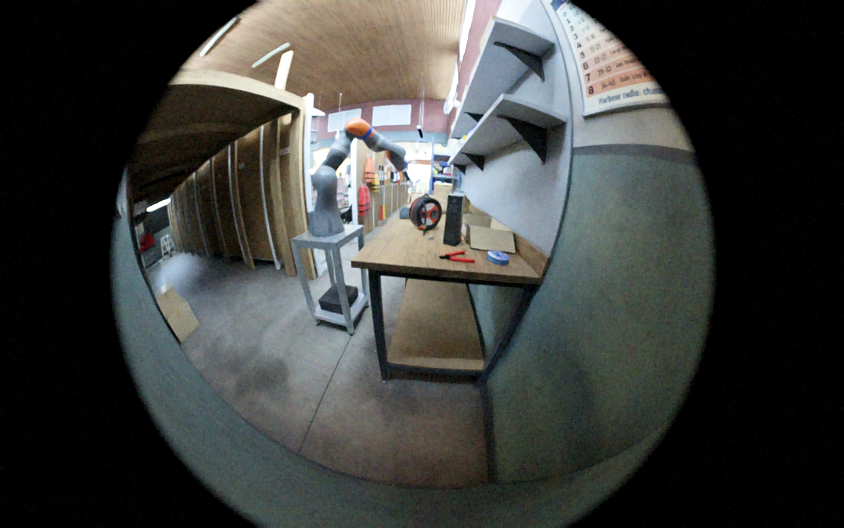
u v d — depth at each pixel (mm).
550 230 496
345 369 1026
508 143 763
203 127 540
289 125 1294
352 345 1220
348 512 64
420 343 1032
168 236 2012
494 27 191
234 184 1500
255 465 75
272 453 203
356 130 911
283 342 1121
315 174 909
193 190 1669
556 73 240
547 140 441
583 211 340
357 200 2950
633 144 114
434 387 958
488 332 1023
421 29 1510
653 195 104
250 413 541
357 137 991
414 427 720
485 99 826
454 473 467
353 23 1140
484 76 559
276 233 1907
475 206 1583
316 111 1332
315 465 355
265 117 1088
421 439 656
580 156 310
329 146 6506
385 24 1309
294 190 1515
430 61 2766
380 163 3880
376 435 661
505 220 898
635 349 135
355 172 2665
